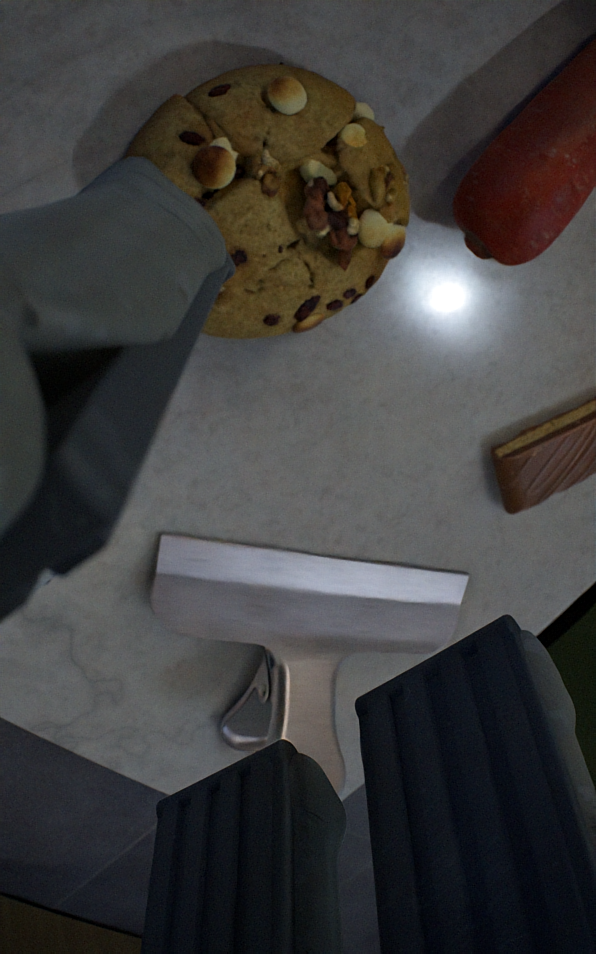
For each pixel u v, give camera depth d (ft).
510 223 0.882
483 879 0.211
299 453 1.103
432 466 1.178
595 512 1.325
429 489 1.197
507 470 1.173
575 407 1.204
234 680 1.271
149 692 1.234
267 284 0.840
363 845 6.308
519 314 1.096
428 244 1.008
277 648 1.174
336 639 1.214
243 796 0.302
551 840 0.204
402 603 1.256
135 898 5.861
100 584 1.113
